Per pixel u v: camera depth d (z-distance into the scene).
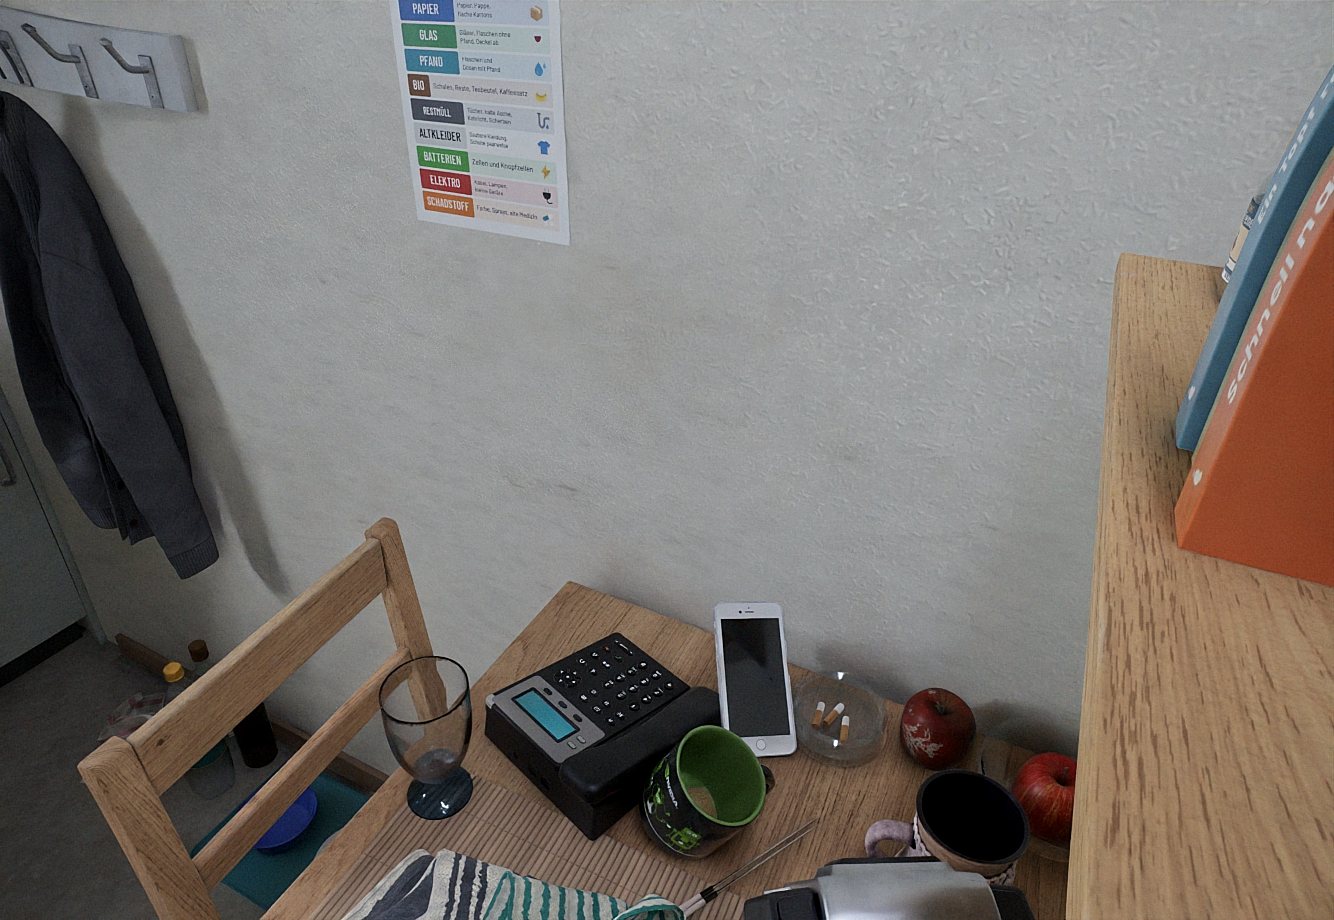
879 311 0.782
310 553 1.429
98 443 1.403
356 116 0.963
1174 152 0.623
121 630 1.973
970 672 0.917
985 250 0.716
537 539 1.148
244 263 1.170
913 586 0.901
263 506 1.431
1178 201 0.635
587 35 0.793
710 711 0.886
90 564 1.884
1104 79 0.623
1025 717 0.910
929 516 0.854
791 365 0.848
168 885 0.787
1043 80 0.641
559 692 0.913
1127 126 0.629
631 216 0.857
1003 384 0.760
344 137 0.985
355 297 1.098
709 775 0.831
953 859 0.667
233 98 1.039
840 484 0.885
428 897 0.715
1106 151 0.643
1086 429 0.744
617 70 0.795
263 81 1.004
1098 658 0.245
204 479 1.482
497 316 1.000
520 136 0.874
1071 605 0.826
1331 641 0.252
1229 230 0.629
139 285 1.311
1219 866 0.189
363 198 1.014
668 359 0.914
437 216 0.972
